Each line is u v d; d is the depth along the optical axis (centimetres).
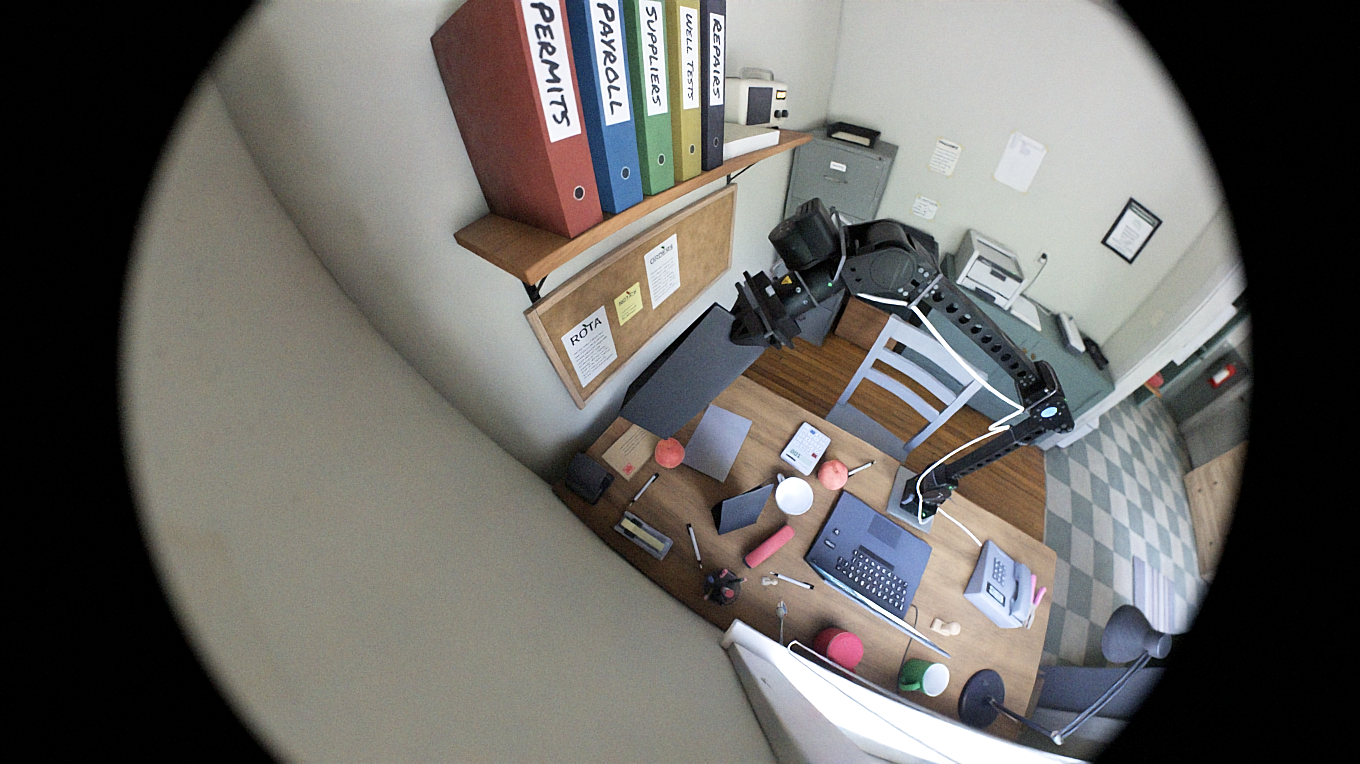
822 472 75.7
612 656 15.0
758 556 64.5
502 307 54.9
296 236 18.1
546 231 35.5
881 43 96.7
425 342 43.7
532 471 85.7
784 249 32.6
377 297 33.5
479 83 22.1
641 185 40.1
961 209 132.3
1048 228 99.5
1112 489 107.3
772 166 122.1
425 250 37.1
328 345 15.0
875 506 73.4
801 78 101.4
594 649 14.4
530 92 20.1
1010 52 59.2
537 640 11.2
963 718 32.0
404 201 30.8
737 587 64.0
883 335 96.8
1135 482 102.2
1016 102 73.9
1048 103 62.2
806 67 99.5
